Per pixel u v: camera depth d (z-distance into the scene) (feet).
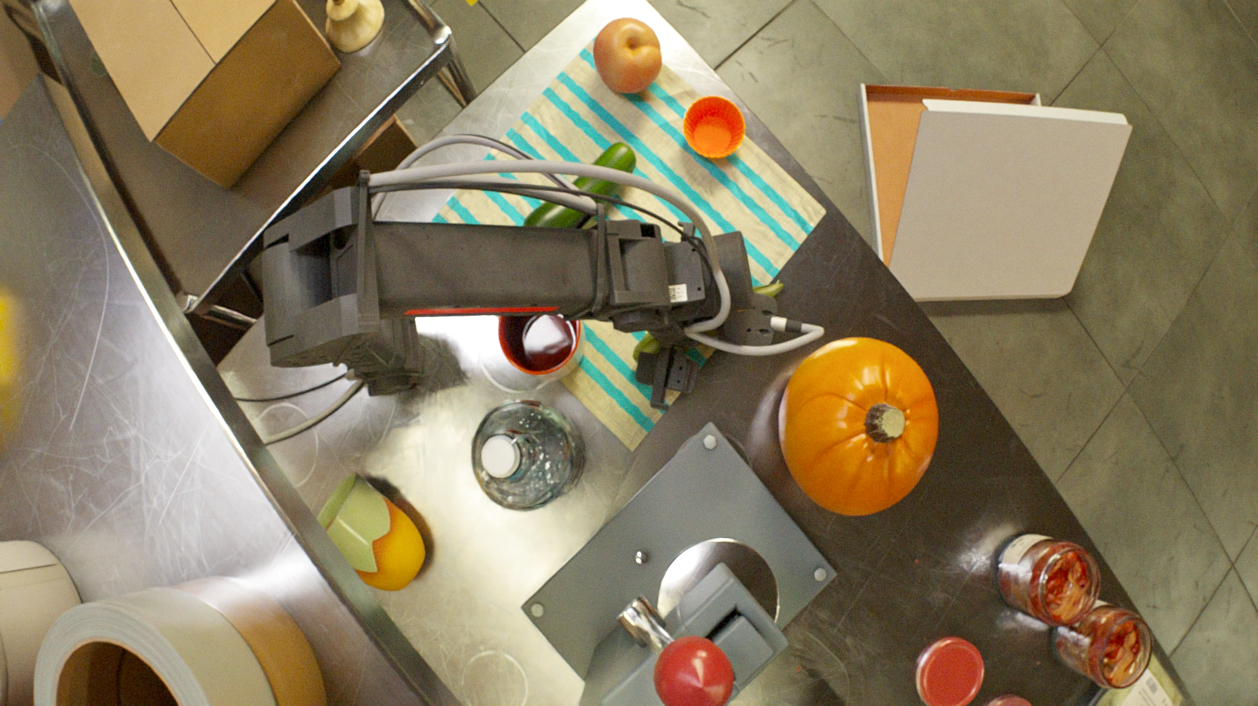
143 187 3.129
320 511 2.904
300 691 1.014
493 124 3.037
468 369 2.952
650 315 2.081
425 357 2.944
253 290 4.158
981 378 5.805
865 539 2.893
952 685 2.800
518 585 2.881
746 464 2.885
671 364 2.654
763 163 3.017
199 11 2.517
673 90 3.042
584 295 1.932
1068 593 2.552
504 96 3.048
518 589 2.880
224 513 1.121
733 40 6.046
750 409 2.937
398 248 1.636
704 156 3.018
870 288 2.976
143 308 1.150
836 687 2.842
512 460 2.021
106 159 3.128
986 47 6.053
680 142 3.023
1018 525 2.893
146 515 1.120
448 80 4.312
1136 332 5.835
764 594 2.210
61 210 1.168
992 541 2.888
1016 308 5.853
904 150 5.953
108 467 1.126
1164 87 6.039
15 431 1.131
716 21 6.061
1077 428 5.767
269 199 3.117
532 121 3.034
